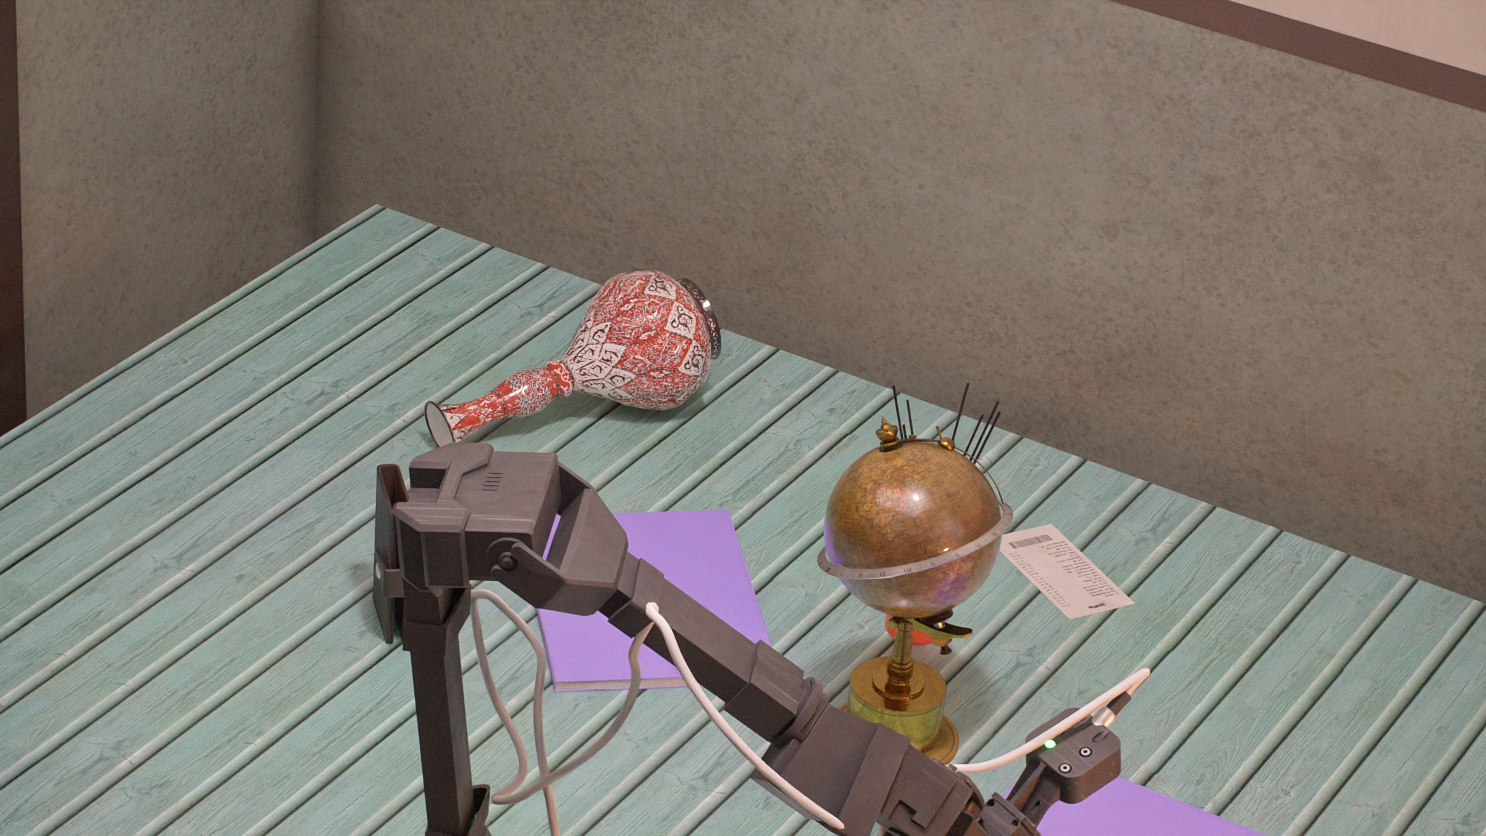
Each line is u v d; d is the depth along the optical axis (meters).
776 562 2.914
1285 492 3.143
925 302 3.253
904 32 3.147
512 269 3.295
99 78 3.198
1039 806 2.243
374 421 3.053
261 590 2.827
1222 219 3.063
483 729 2.693
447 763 2.188
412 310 3.218
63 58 3.142
